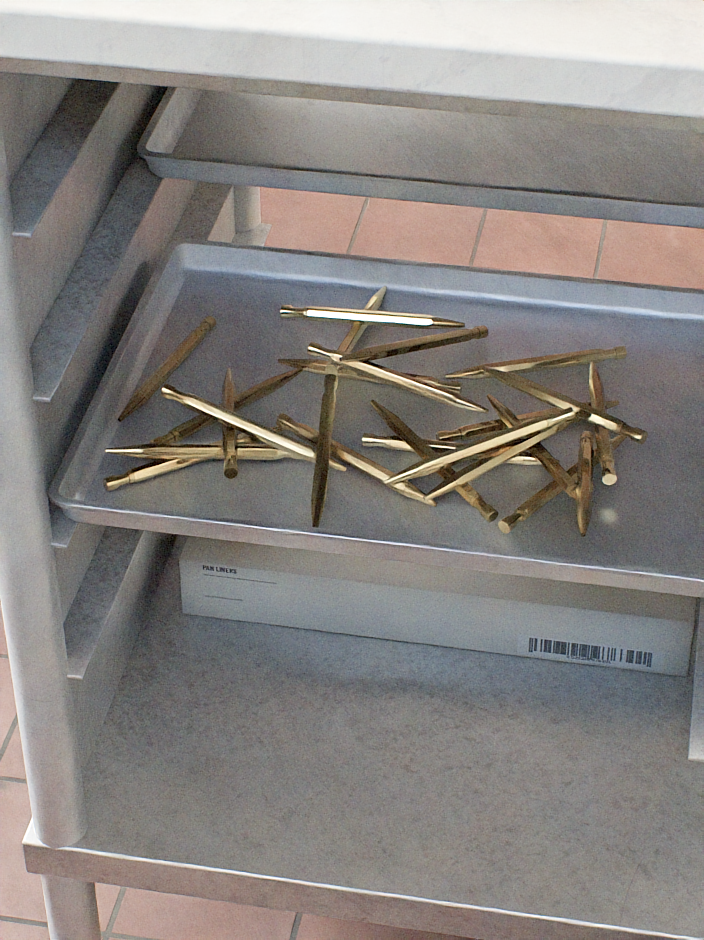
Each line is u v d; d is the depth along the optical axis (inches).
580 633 64.88
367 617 66.16
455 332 59.56
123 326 60.78
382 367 57.75
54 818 58.99
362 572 65.63
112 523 53.63
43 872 60.54
